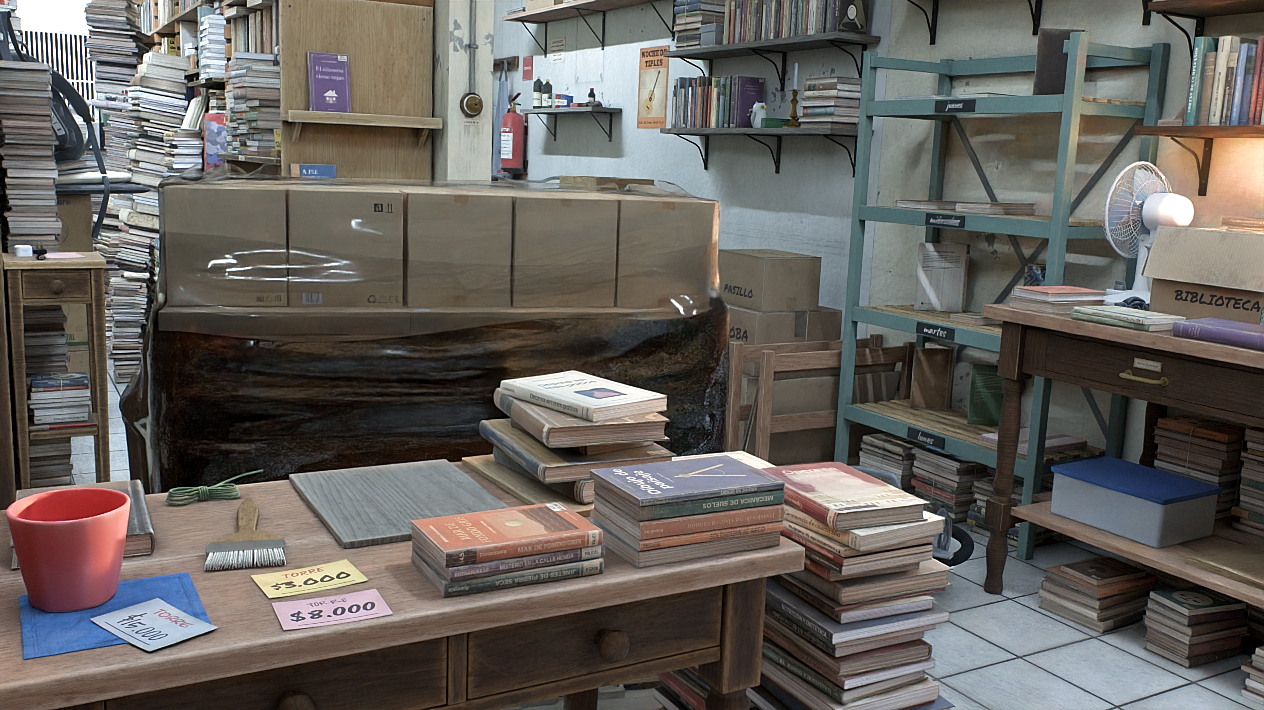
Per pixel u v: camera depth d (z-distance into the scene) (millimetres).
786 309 4554
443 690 1167
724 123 5154
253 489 1472
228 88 4320
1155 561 2766
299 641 1040
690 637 1318
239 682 1058
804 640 1490
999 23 3999
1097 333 2816
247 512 1351
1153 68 3438
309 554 1246
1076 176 3750
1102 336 2803
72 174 4446
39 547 1039
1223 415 2584
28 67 3437
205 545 1261
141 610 1074
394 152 3690
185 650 1000
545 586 1181
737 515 1294
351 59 3570
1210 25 3316
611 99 6489
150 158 5832
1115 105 3403
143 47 6745
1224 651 2832
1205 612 2775
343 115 3490
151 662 977
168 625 1045
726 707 1365
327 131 3571
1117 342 2818
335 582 1167
